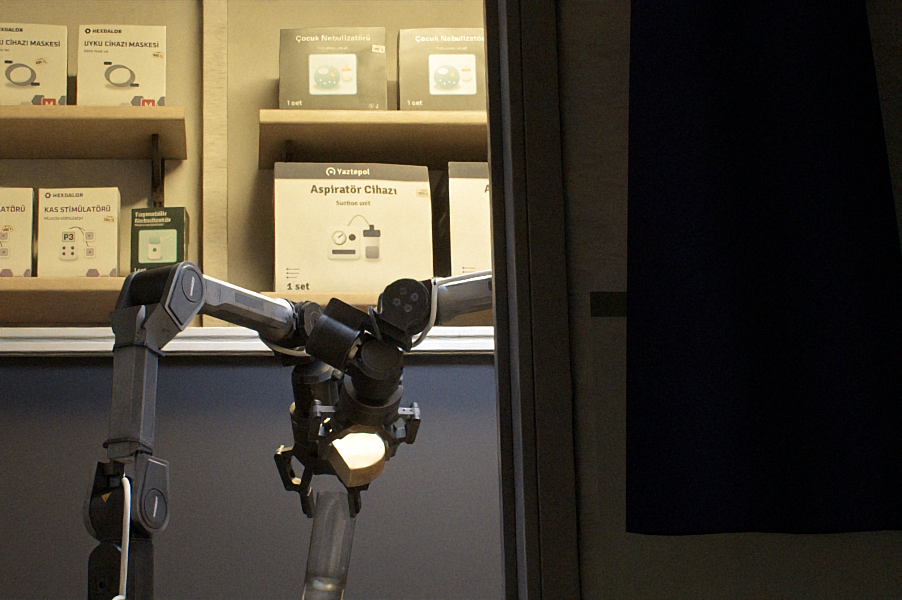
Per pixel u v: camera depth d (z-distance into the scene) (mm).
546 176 1851
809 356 1775
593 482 1794
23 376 3582
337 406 2716
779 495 1736
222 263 4319
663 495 1736
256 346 3594
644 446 1745
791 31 1840
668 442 1748
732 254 1780
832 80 1831
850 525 1739
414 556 3573
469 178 4193
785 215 1804
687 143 1807
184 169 4413
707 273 1776
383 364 2620
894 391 1769
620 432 1807
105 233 4176
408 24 4539
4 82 4212
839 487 1748
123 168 4401
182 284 2610
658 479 1739
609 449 1802
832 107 1824
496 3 1941
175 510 3552
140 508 2479
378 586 3554
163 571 3525
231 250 4379
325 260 4133
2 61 4223
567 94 1879
